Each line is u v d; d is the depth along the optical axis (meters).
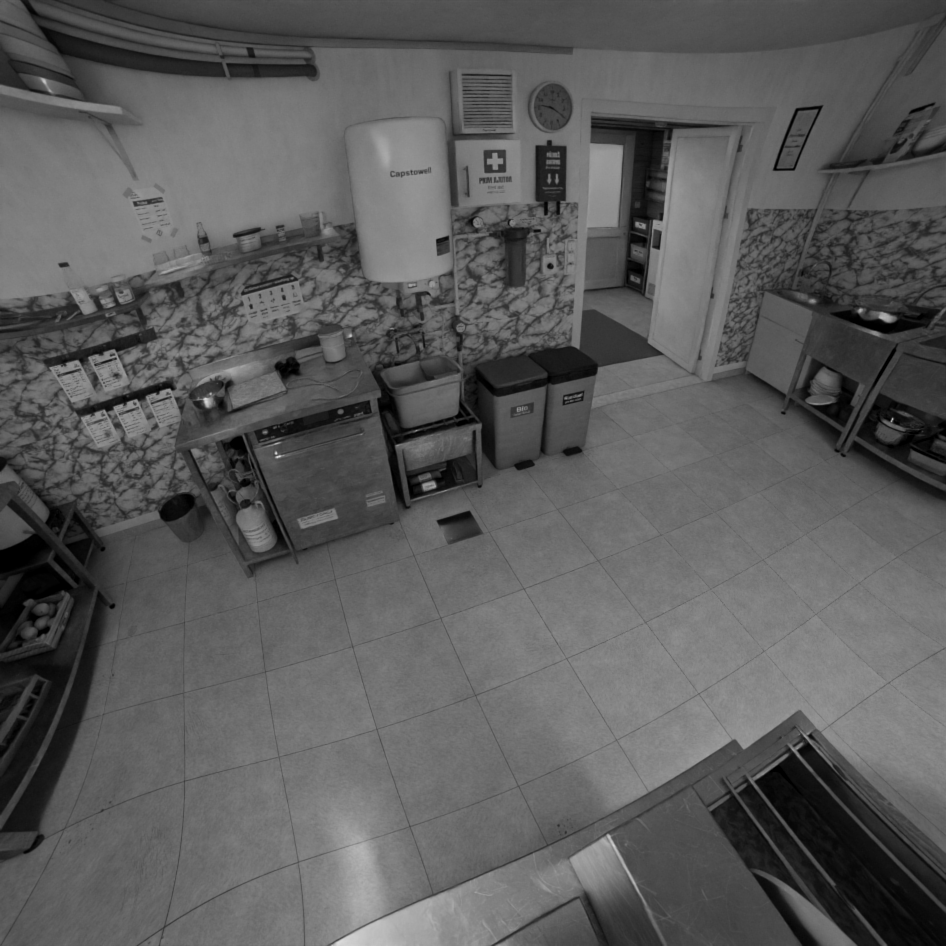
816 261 3.163
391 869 1.277
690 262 3.381
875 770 1.390
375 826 1.392
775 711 1.591
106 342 1.879
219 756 1.571
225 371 2.207
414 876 1.259
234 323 2.120
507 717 1.717
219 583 2.283
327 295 2.228
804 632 1.853
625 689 1.767
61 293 1.686
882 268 2.763
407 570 2.324
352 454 2.122
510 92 1.784
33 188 1.486
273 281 2.073
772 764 0.535
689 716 1.638
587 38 1.697
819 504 2.502
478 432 2.518
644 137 4.561
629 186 4.906
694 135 2.828
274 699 1.786
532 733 1.658
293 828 1.375
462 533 2.511
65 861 1.317
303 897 1.211
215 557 2.427
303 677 1.873
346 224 2.037
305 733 1.673
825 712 1.554
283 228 1.849
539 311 2.744
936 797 1.343
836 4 1.807
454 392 2.407
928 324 2.435
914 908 0.502
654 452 2.974
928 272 2.574
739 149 2.576
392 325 2.468
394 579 2.283
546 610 2.102
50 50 1.261
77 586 2.077
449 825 1.395
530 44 1.748
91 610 1.908
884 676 1.640
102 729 1.628
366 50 1.582
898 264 2.684
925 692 1.584
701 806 0.441
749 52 2.127
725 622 1.959
